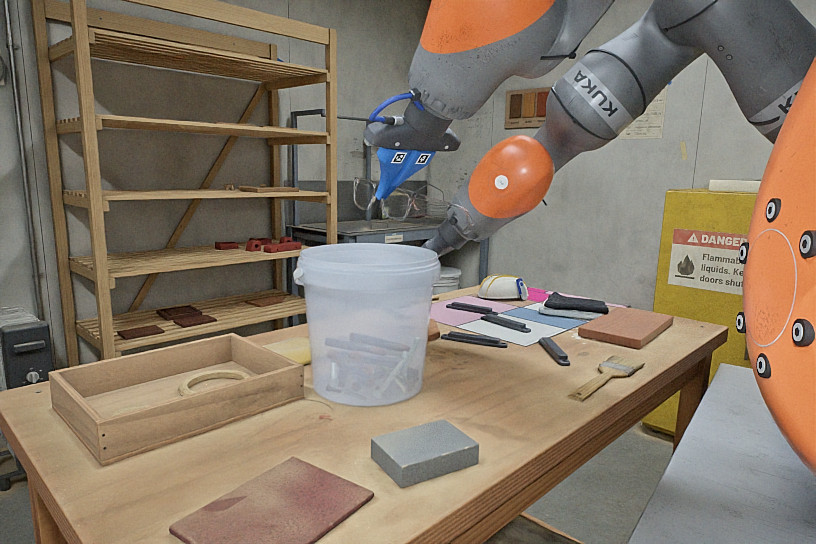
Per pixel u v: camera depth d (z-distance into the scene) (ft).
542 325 3.778
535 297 4.620
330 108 8.331
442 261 12.699
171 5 6.506
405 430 2.053
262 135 8.879
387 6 11.087
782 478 2.373
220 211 9.176
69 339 7.702
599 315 3.912
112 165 7.889
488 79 1.987
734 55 2.509
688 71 8.597
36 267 7.333
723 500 2.202
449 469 1.914
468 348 3.270
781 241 0.517
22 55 6.953
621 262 9.723
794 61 2.451
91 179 6.148
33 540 5.643
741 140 8.206
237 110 9.125
